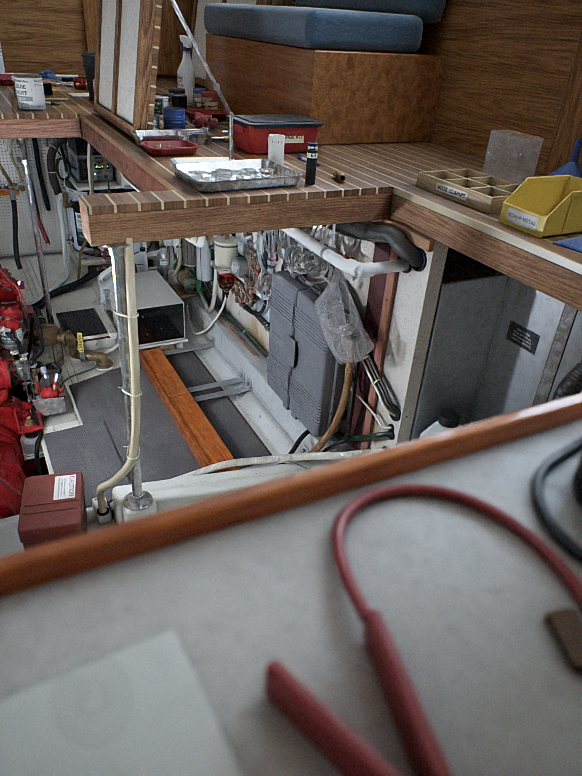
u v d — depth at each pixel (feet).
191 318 10.903
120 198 4.739
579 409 1.414
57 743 0.737
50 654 0.841
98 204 4.563
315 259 6.350
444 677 0.847
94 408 8.472
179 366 9.601
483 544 1.069
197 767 0.723
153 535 0.996
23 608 0.901
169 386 8.785
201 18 11.559
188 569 0.982
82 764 0.718
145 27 6.161
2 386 7.636
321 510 1.118
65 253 12.476
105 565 0.979
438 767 0.681
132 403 5.559
